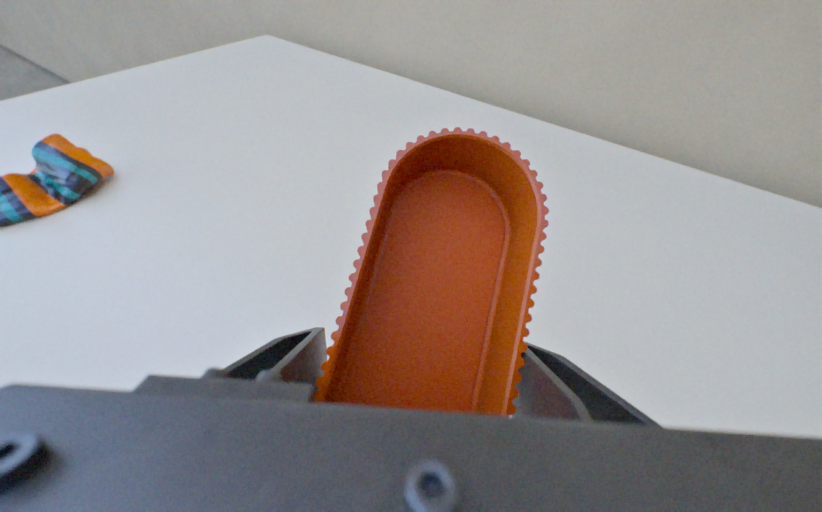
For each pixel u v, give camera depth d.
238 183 0.543
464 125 0.739
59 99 0.701
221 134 0.646
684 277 0.462
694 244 0.511
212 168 0.567
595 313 0.410
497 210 0.123
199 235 0.458
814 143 0.603
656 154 0.751
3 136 0.593
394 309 0.113
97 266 0.411
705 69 0.620
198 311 0.377
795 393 0.355
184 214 0.485
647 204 0.576
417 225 0.120
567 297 0.425
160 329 0.359
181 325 0.364
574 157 0.672
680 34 0.609
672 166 0.672
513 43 0.769
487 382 0.104
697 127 0.681
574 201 0.568
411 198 0.122
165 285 0.398
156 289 0.394
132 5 1.536
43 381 0.315
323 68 0.923
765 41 0.559
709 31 0.587
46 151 0.464
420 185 0.123
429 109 0.784
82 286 0.390
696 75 0.632
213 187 0.532
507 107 0.871
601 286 0.441
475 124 0.745
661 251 0.496
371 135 0.681
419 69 0.941
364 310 0.113
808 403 0.349
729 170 0.696
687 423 0.327
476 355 0.111
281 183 0.551
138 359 0.335
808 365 0.380
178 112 0.696
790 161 0.636
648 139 0.742
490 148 0.105
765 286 0.460
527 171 0.101
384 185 0.097
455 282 0.116
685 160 0.728
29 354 0.332
